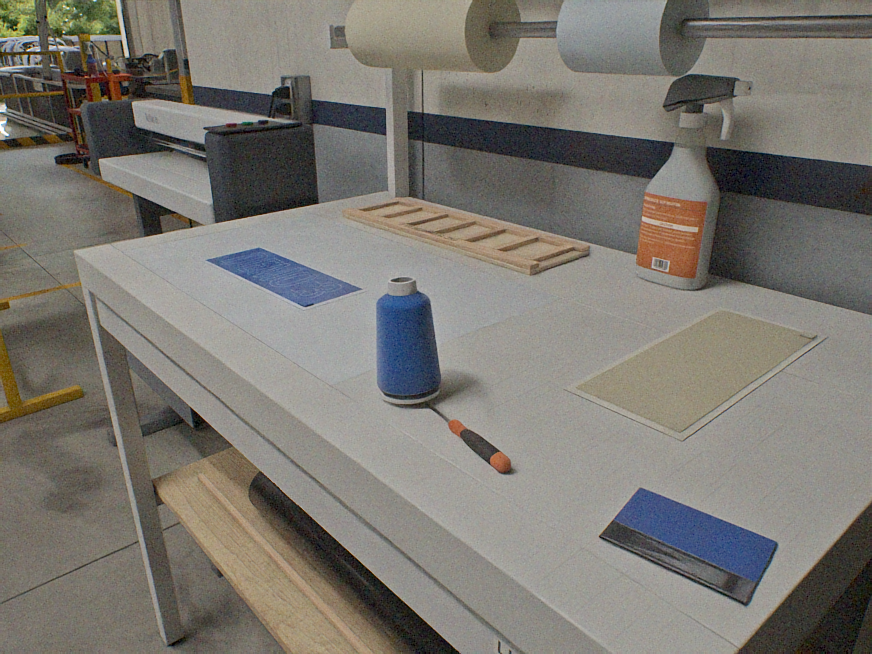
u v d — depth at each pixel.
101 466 2.161
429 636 0.925
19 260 4.133
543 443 0.613
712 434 0.623
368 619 1.018
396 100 1.416
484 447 0.586
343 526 0.666
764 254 0.974
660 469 0.575
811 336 0.803
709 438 0.617
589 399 0.681
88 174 6.604
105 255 1.146
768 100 0.914
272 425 0.712
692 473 0.569
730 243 1.007
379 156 1.592
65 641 1.541
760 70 0.911
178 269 1.076
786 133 0.908
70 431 2.353
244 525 1.248
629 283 0.989
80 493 2.036
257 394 0.720
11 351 2.951
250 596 1.107
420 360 0.657
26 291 3.635
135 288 0.997
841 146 0.863
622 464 0.582
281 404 0.683
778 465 0.578
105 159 1.952
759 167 0.946
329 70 1.650
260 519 1.280
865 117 0.835
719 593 0.449
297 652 1.006
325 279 1.019
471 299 0.941
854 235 0.879
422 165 1.486
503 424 0.643
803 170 0.904
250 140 1.365
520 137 1.255
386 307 0.647
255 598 1.103
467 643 0.548
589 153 1.151
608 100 1.097
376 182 1.628
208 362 0.809
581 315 0.882
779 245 0.954
